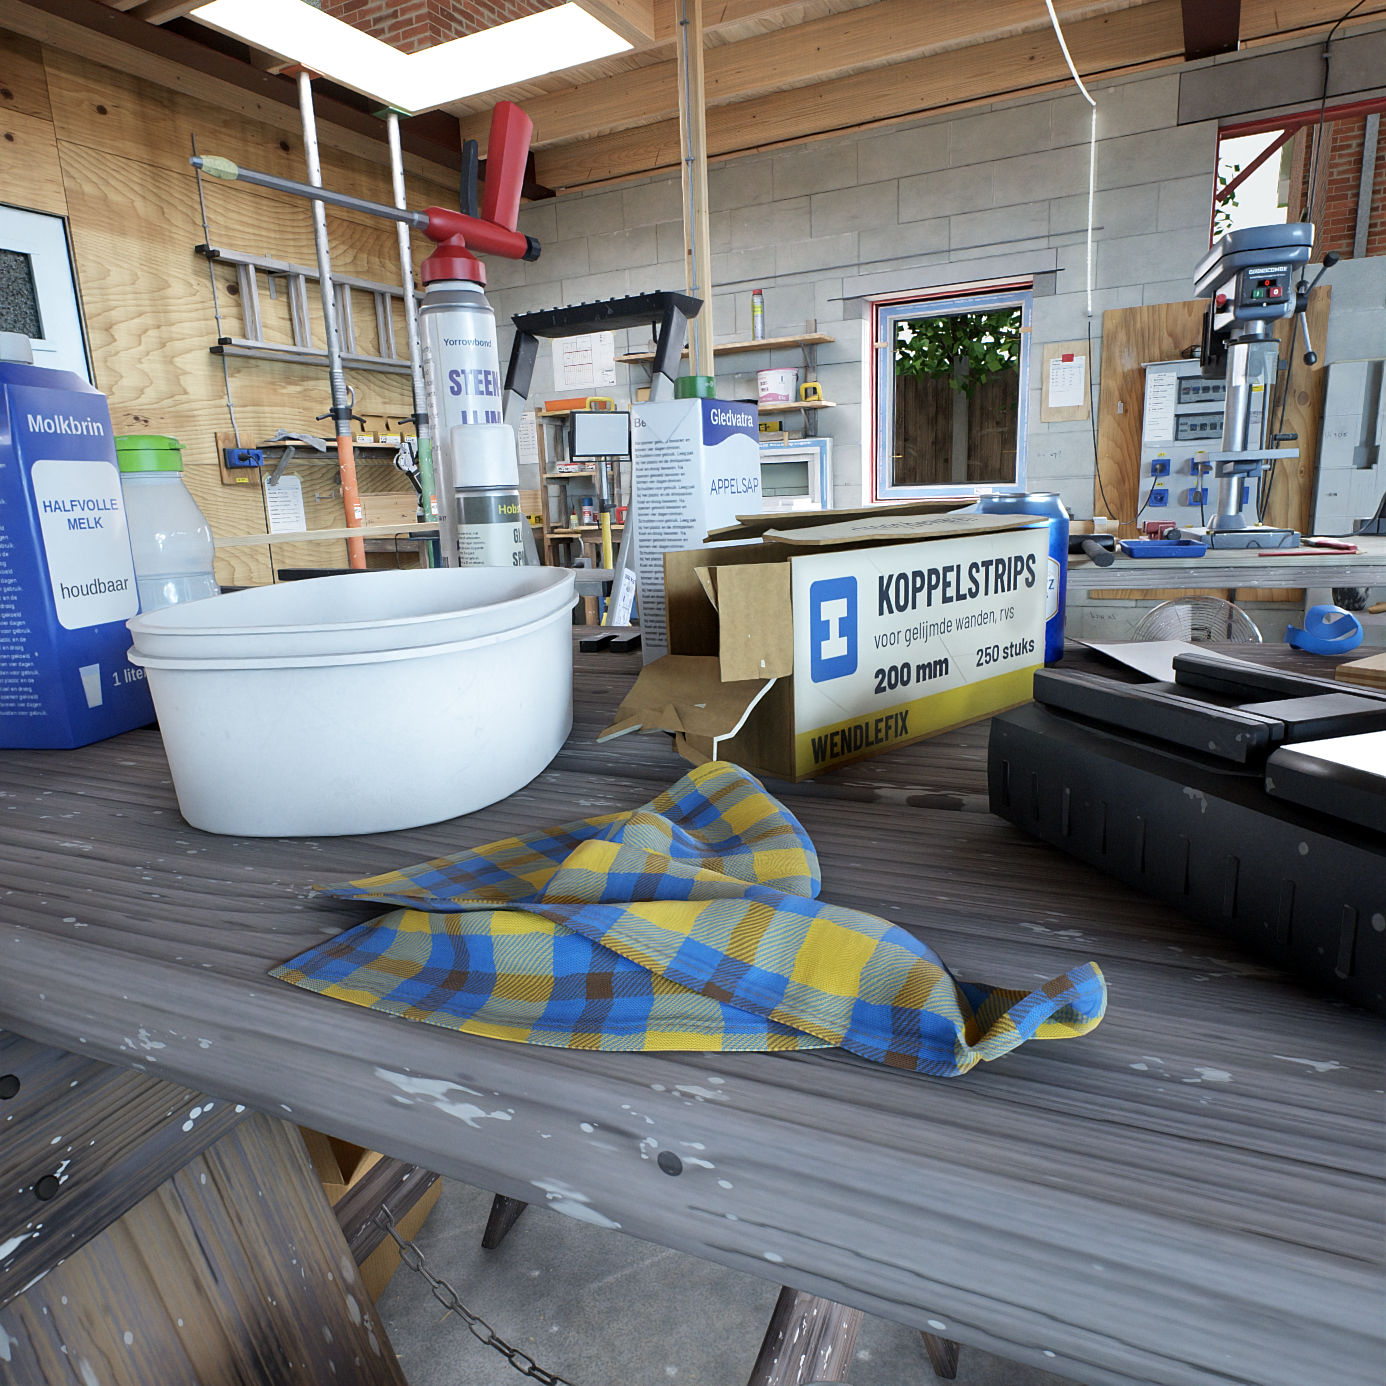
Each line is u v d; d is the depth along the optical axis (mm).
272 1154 462
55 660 552
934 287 4572
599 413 3457
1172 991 256
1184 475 4110
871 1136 205
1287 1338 169
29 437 532
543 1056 239
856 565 454
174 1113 405
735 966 253
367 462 5201
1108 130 4117
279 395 4686
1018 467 4734
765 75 4074
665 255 5164
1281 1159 193
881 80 4435
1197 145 3984
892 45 3824
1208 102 3938
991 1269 191
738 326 5059
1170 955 275
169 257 4154
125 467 652
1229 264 2115
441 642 390
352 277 4929
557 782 464
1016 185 4322
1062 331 4360
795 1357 788
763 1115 213
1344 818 241
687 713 442
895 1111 212
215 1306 419
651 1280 1297
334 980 278
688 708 445
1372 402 3853
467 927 273
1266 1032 236
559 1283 1298
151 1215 406
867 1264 203
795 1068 230
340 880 355
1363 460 3913
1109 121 4109
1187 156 4008
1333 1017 241
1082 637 4595
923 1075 225
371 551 5029
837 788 438
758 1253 215
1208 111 3944
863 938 252
